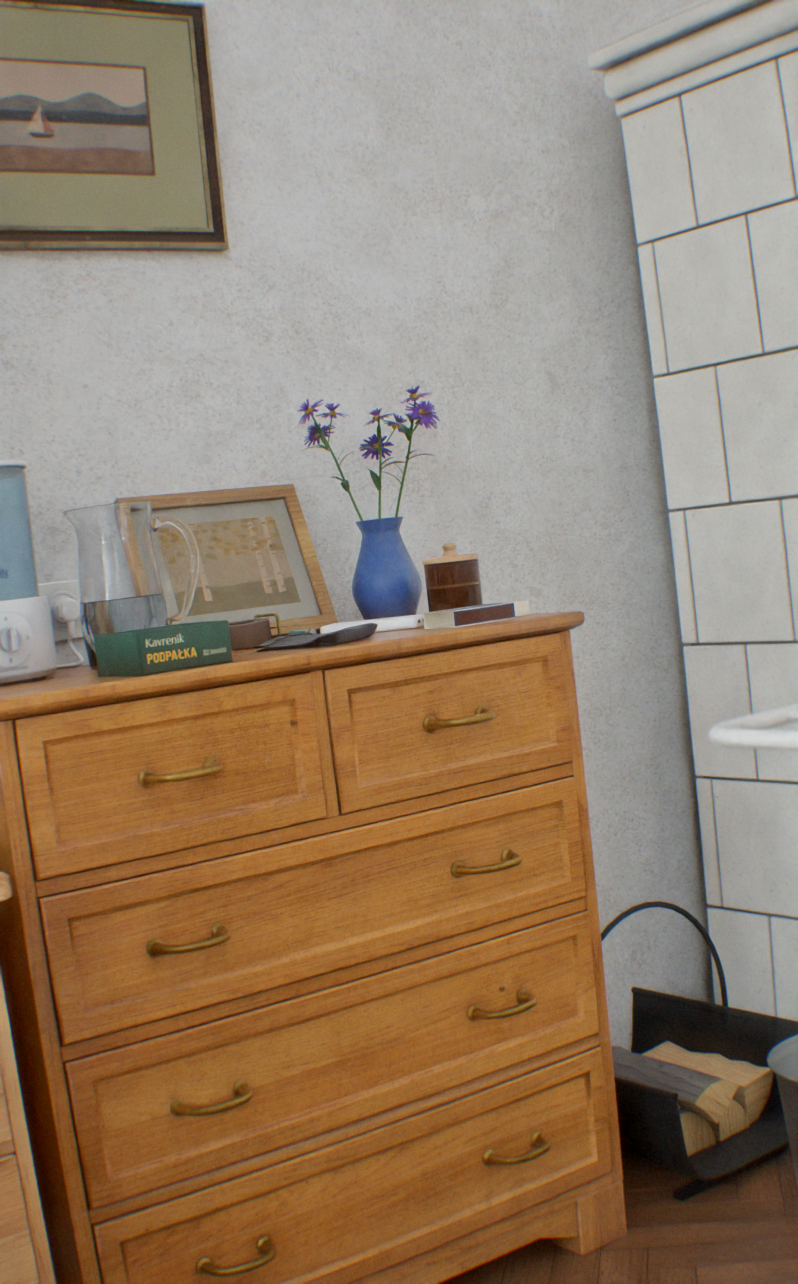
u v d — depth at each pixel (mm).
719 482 2567
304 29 2409
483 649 2007
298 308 2395
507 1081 2023
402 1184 1921
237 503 2301
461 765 1984
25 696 1631
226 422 2317
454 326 2576
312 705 1853
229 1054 1780
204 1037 1756
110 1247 1675
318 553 2409
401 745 1934
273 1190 1807
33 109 2114
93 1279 1667
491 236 2627
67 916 1661
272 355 2366
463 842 1988
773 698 2528
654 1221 2188
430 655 1957
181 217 2254
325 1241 1850
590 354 2756
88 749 1686
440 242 2562
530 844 2054
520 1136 2036
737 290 2476
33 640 1863
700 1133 2332
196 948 1708
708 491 2590
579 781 2109
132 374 2225
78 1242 1658
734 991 2679
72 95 2149
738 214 2455
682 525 2650
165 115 2239
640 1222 2191
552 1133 2070
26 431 2127
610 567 2772
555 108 2724
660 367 2643
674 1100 2165
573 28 2757
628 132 2624
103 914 1691
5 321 2110
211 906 1772
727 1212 2183
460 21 2599
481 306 2611
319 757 1857
